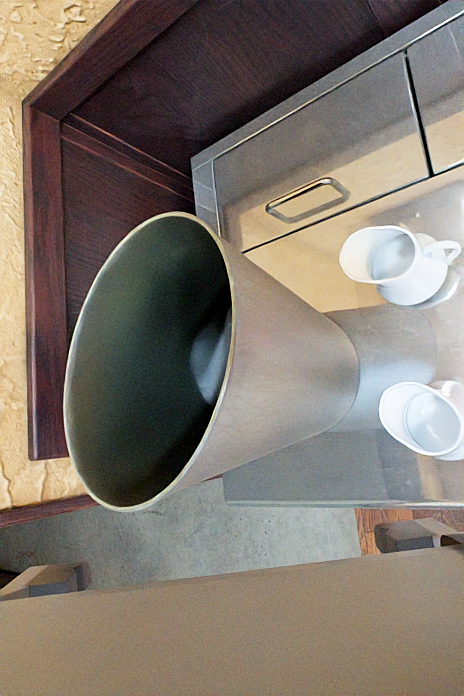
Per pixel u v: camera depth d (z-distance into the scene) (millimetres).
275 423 426
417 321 540
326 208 627
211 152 776
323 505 596
